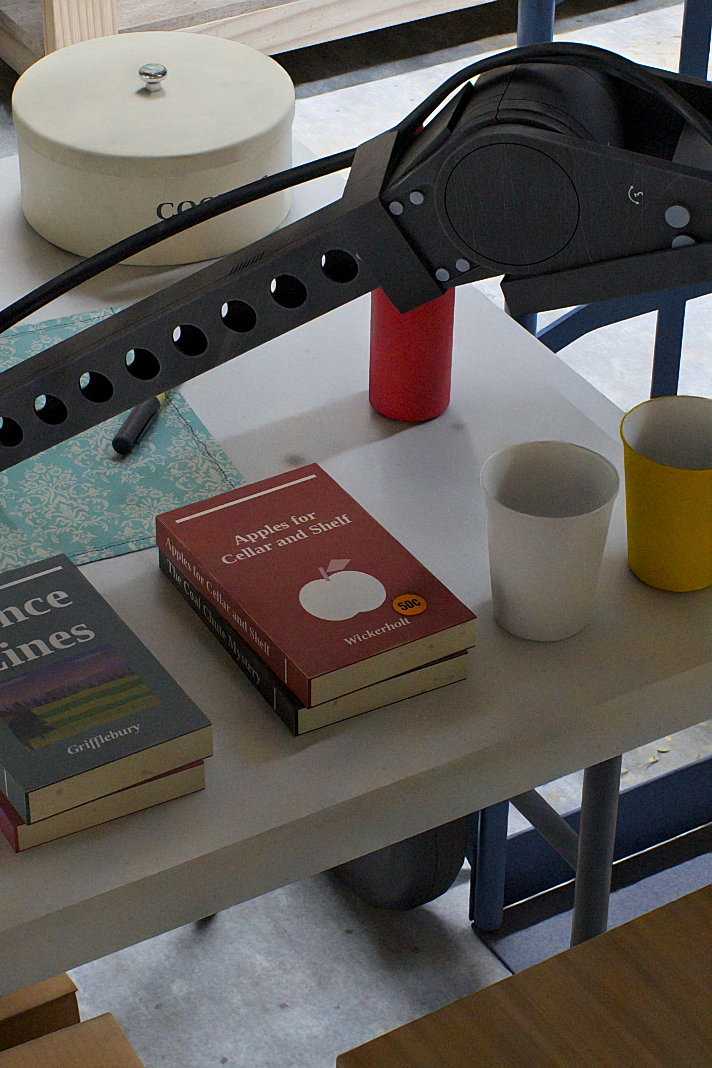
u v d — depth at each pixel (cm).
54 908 133.2
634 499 152.4
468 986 231.4
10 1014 203.6
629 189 101.7
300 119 364.5
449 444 167.4
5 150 356.4
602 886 169.6
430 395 168.4
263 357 175.5
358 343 177.1
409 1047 134.3
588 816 166.4
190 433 167.9
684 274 102.6
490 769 143.8
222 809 139.3
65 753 136.6
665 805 242.9
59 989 205.8
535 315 198.7
